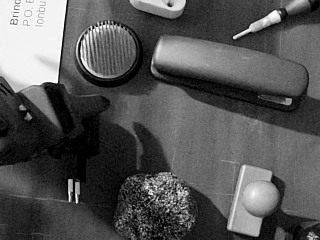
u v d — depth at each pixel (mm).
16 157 383
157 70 553
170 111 561
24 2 559
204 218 541
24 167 522
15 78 539
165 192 494
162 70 536
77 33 563
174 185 503
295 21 609
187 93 569
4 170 518
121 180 536
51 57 551
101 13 573
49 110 431
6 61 542
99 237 519
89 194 527
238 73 524
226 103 573
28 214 512
